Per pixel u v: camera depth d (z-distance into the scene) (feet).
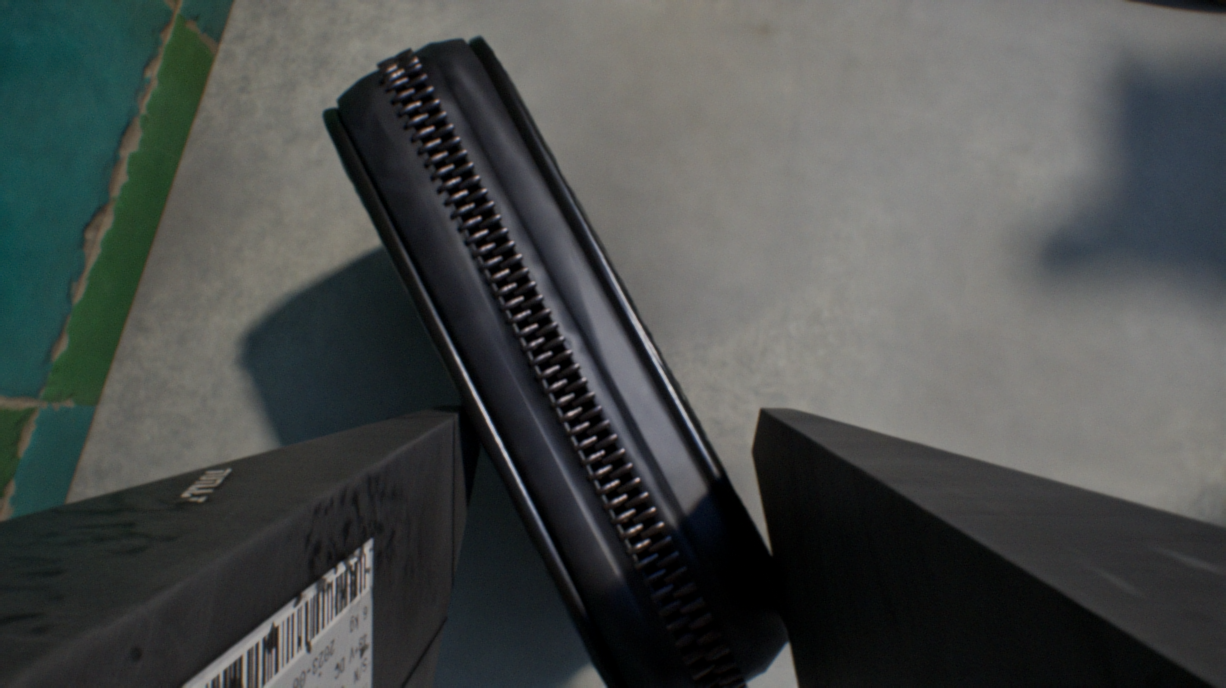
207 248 0.599
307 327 0.589
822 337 0.584
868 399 0.576
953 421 0.573
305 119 0.615
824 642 0.254
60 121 0.477
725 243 0.596
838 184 0.603
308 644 0.173
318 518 0.181
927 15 0.624
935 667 0.166
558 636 0.551
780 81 0.617
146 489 0.189
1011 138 0.607
